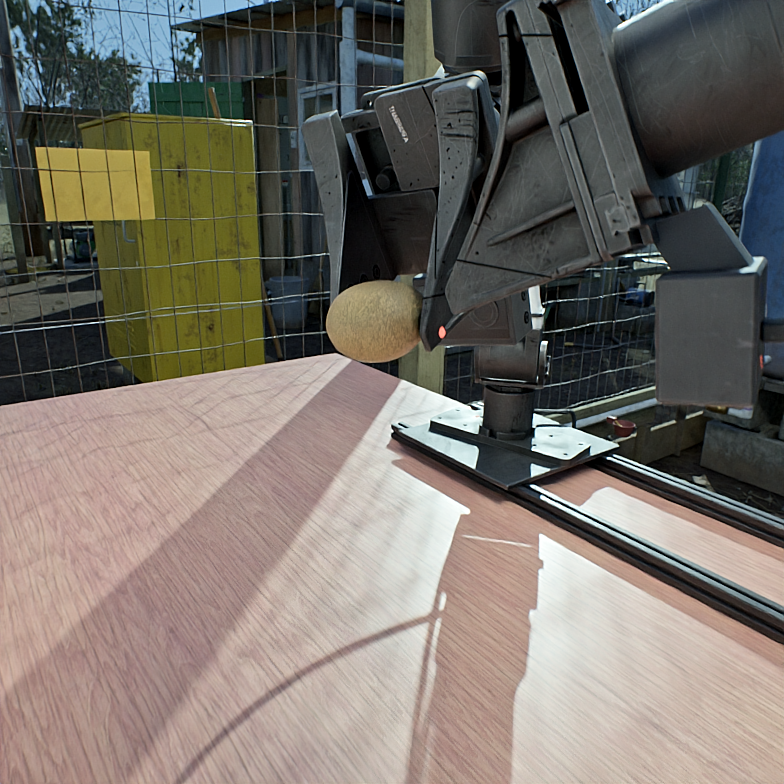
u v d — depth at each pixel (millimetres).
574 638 496
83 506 686
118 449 832
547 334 4958
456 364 4096
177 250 2699
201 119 2621
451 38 366
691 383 227
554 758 392
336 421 941
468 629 504
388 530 647
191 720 416
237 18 6207
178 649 478
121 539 624
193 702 430
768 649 487
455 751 396
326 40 5213
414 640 491
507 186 268
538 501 675
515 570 583
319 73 5380
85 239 8401
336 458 814
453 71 400
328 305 5970
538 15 229
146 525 650
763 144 2259
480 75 299
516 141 261
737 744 404
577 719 421
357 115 345
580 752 396
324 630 501
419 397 1052
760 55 198
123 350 3142
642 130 222
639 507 701
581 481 761
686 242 235
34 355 4157
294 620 512
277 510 683
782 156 2173
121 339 3119
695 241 233
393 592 549
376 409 993
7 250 9871
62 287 6791
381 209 370
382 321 301
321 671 459
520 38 241
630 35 220
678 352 226
